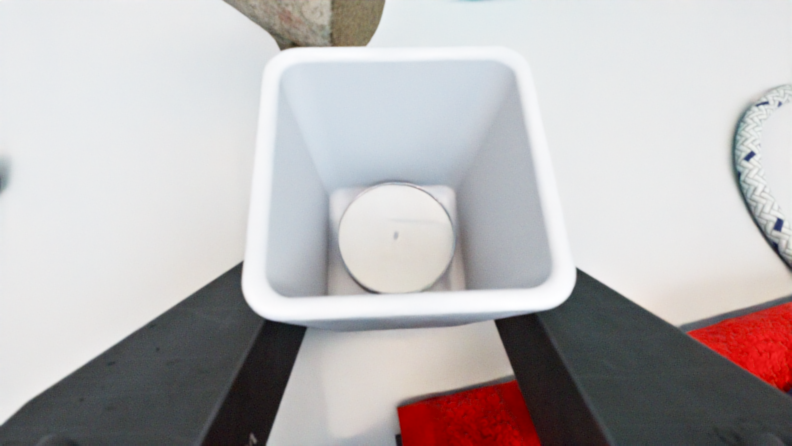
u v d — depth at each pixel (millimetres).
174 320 83
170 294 140
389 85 93
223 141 164
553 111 174
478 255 114
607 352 71
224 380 66
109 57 179
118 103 169
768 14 200
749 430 55
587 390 62
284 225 82
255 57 181
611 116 174
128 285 141
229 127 166
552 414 74
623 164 165
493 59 87
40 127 164
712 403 60
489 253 104
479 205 112
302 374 131
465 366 133
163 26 186
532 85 83
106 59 178
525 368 89
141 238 147
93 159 159
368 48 86
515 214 87
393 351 135
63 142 162
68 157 159
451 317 77
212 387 65
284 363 95
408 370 133
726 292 145
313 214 111
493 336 137
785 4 203
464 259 129
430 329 138
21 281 140
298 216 94
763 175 155
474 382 132
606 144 168
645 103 177
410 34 188
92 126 165
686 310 143
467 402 110
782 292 146
